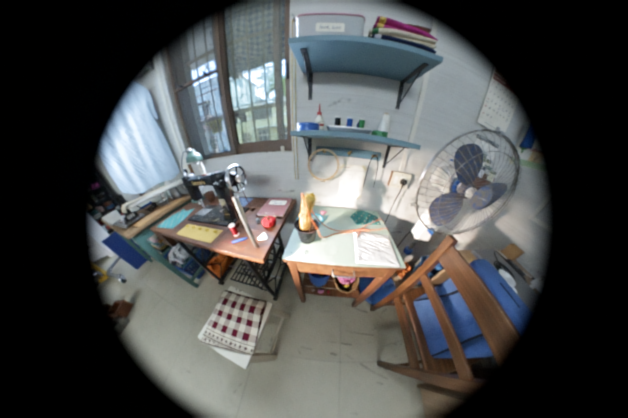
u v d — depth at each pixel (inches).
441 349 9.65
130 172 12.68
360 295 27.46
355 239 19.88
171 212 23.98
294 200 27.98
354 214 26.50
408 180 21.72
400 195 25.46
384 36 6.00
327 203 29.33
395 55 7.46
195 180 16.39
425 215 18.76
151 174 17.49
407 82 11.94
